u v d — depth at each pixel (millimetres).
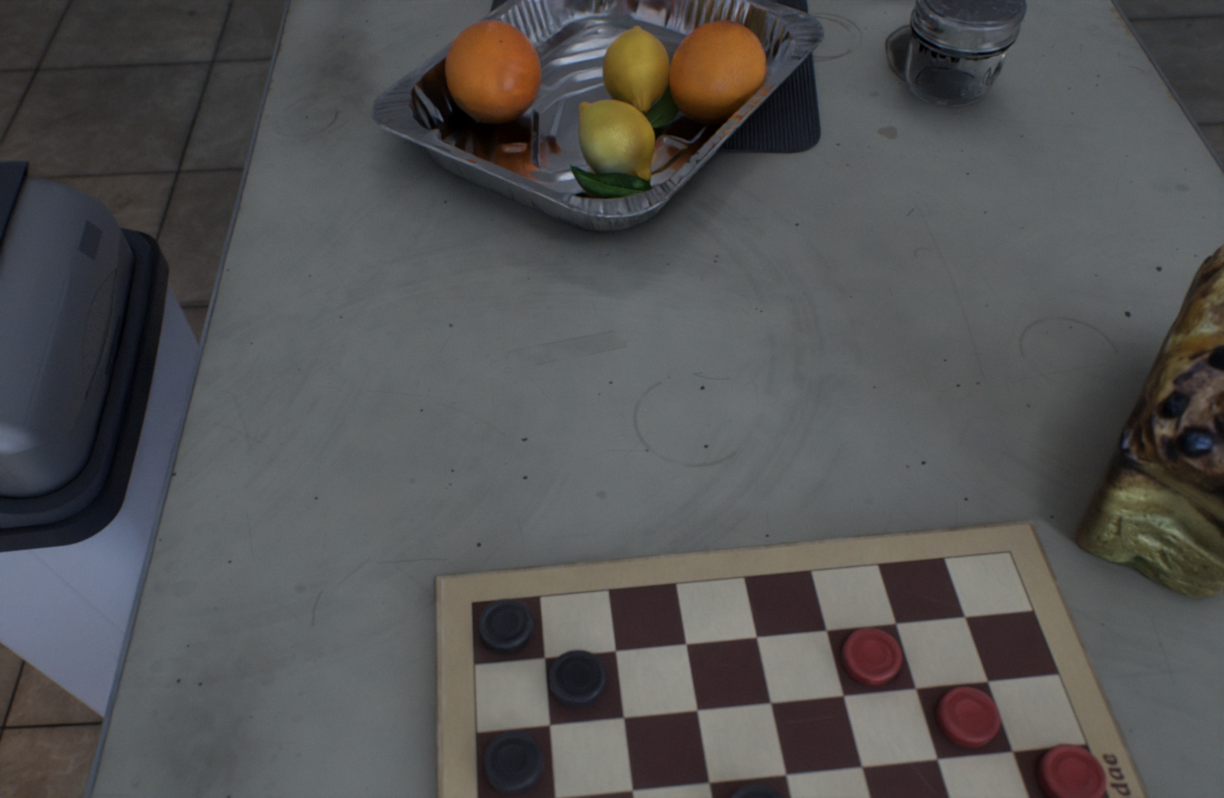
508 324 704
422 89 804
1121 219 754
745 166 801
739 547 581
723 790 498
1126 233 745
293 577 587
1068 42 893
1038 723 514
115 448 876
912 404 653
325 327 706
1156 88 850
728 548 581
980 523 598
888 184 784
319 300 722
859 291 715
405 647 559
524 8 871
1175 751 515
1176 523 533
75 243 917
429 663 553
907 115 836
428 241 757
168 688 548
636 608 559
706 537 597
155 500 961
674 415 652
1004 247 739
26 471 806
